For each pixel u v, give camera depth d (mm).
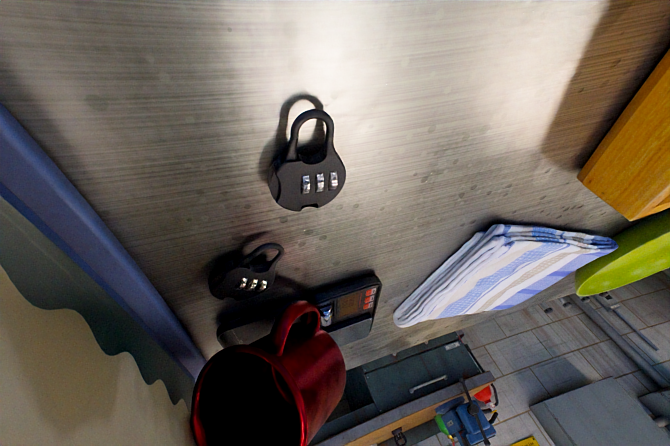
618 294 2775
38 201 128
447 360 1623
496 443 2035
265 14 115
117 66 113
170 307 221
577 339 2496
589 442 1949
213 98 129
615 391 2132
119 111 122
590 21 169
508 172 244
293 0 115
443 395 1483
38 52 106
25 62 107
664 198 237
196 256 192
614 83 211
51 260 118
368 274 291
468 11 141
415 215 244
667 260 544
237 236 191
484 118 191
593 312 2548
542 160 248
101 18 104
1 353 91
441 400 1470
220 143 143
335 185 168
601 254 409
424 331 506
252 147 150
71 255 142
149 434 164
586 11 164
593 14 167
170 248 181
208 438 236
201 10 109
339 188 176
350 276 281
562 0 155
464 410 1426
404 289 349
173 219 166
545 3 152
